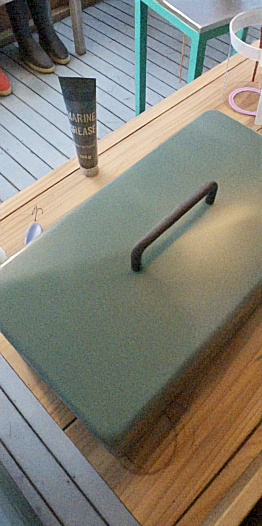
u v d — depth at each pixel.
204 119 0.481
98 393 0.312
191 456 0.426
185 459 0.424
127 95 2.010
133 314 0.347
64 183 0.635
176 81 2.067
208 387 0.464
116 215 0.405
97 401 0.309
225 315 0.346
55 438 1.170
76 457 1.142
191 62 1.008
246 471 0.399
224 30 0.964
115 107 1.960
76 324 0.343
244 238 0.388
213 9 0.960
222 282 0.363
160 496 0.406
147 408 0.307
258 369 0.475
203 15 0.945
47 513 1.068
